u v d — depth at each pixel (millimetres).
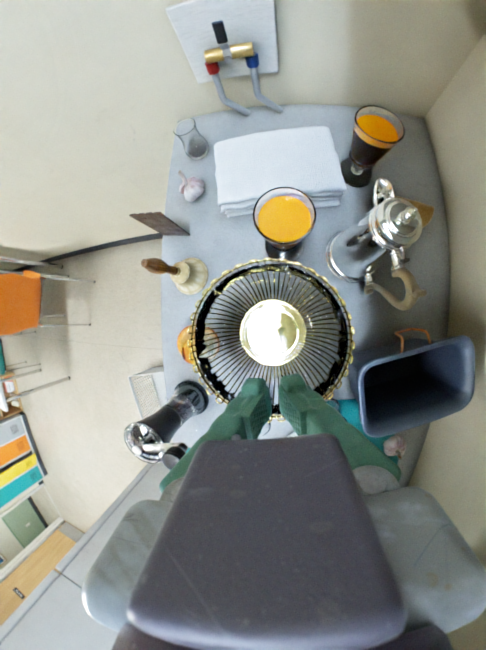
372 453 65
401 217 179
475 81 127
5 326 792
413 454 390
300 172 303
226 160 317
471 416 263
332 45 183
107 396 1592
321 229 372
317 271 382
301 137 292
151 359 1469
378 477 52
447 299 345
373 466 57
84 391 1641
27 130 255
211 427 101
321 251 377
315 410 103
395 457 396
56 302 1589
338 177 294
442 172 303
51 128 287
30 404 1891
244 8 122
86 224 945
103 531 684
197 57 210
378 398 334
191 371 442
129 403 1557
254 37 176
